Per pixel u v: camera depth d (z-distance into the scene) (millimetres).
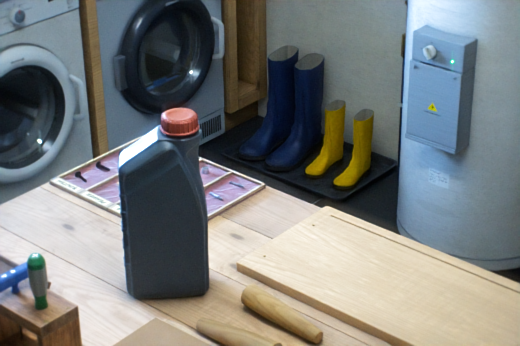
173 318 2086
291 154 4247
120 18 3876
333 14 4210
